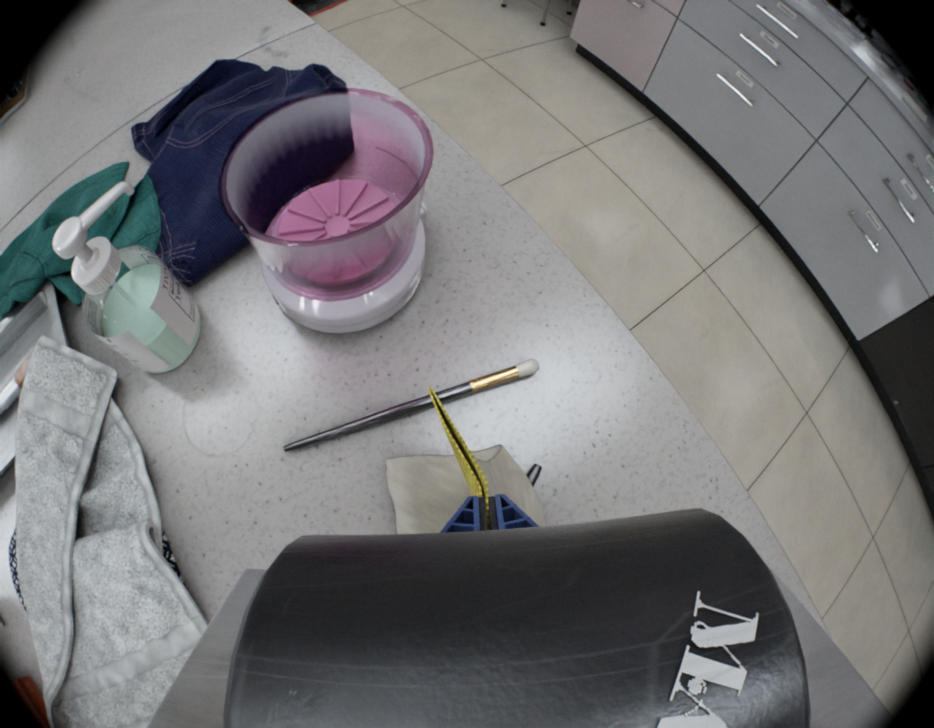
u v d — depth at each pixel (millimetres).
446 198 366
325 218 292
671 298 1427
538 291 349
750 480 1282
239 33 426
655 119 1682
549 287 351
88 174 353
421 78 1625
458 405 320
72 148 364
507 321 340
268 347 320
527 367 321
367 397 316
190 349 308
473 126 1561
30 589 221
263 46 417
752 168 1395
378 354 325
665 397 335
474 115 1579
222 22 435
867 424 1385
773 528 1244
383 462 305
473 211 364
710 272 1476
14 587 238
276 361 317
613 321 348
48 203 341
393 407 308
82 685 220
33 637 217
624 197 1527
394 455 307
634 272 1440
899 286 1081
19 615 232
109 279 217
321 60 411
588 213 1489
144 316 268
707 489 318
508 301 344
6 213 335
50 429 250
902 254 1012
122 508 269
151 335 265
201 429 299
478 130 1556
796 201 1310
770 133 1232
